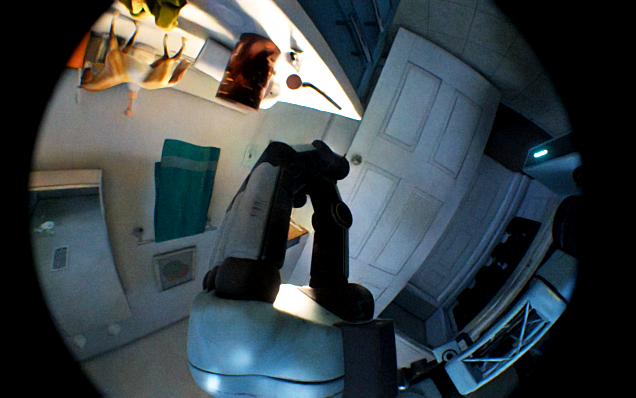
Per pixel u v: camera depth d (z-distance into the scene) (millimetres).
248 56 196
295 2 127
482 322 787
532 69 280
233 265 52
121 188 419
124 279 524
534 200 928
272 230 61
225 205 900
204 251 916
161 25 109
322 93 356
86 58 142
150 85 212
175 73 251
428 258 1930
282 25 152
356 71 363
